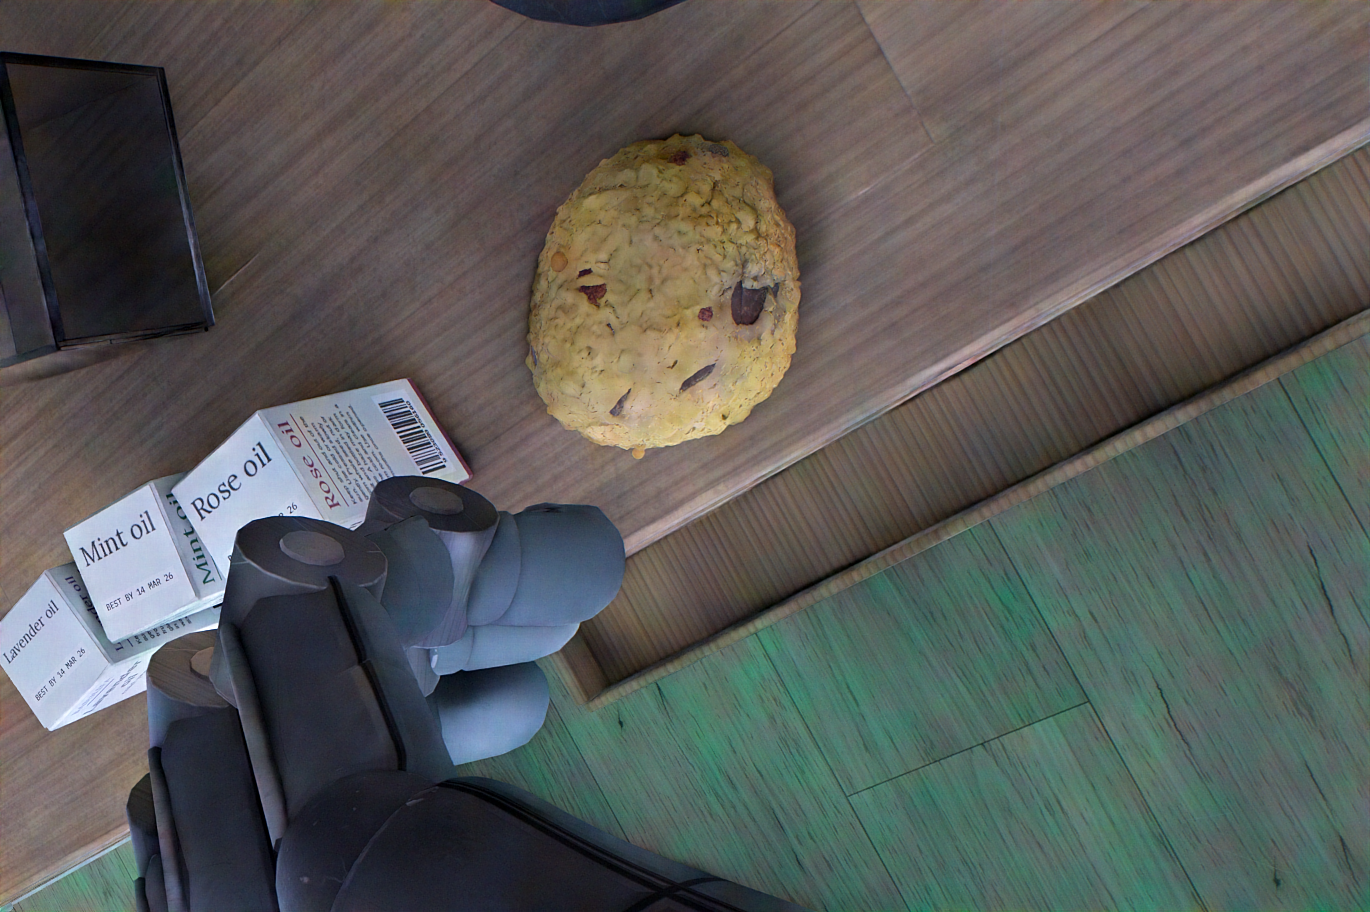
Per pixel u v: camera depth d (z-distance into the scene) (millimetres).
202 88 443
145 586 404
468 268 412
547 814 116
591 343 372
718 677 1316
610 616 745
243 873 153
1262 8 302
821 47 348
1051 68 324
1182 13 309
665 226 354
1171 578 1101
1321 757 1080
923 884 1267
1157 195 320
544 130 390
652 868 111
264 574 153
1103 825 1174
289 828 127
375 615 148
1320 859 1098
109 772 545
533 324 386
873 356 361
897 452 648
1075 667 1154
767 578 695
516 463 421
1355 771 1070
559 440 412
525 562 174
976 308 346
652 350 364
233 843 158
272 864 151
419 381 431
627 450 402
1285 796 1099
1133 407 595
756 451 383
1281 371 548
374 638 143
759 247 350
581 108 383
